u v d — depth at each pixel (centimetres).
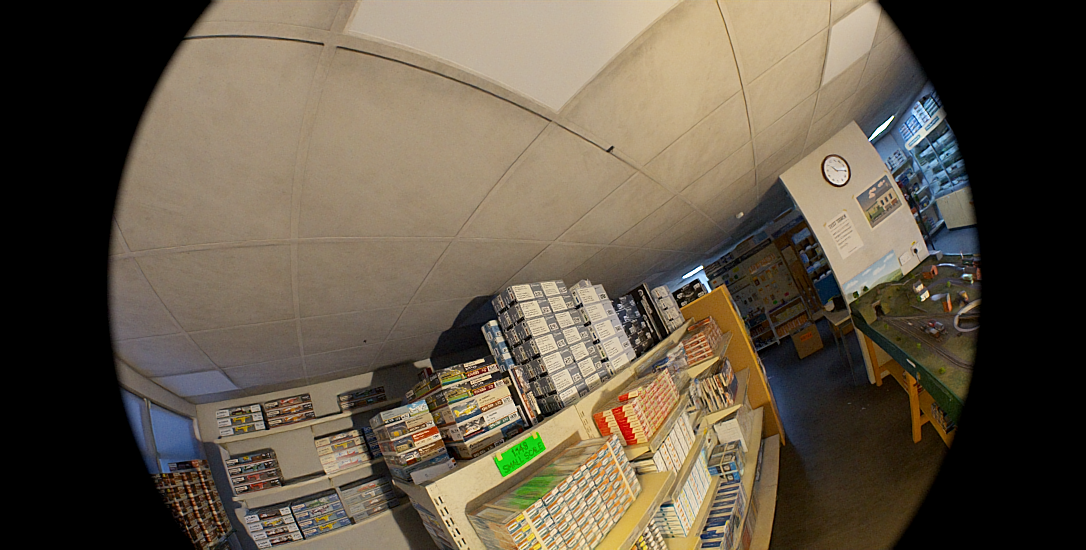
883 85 92.3
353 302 115.4
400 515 189.7
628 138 94.3
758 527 112.0
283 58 25.8
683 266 507.7
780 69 73.4
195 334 62.2
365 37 32.0
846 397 180.1
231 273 57.0
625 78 66.4
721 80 75.8
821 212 195.9
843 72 76.8
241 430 118.8
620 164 109.1
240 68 21.0
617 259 247.1
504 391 110.7
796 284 465.9
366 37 32.1
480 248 126.5
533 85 59.7
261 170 41.2
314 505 130.6
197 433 96.1
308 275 82.3
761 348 505.4
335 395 210.5
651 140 100.3
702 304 257.1
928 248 213.7
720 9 45.7
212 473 92.1
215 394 114.1
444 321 199.9
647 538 72.0
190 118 19.2
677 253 352.0
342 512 142.3
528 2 38.5
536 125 73.4
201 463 58.9
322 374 186.0
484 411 100.6
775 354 445.2
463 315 206.4
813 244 427.6
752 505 124.6
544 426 95.8
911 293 106.4
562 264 196.0
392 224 84.3
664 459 98.0
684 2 43.6
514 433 104.0
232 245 50.0
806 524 94.4
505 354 142.0
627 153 103.4
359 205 69.5
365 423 217.2
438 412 99.8
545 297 150.4
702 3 44.1
